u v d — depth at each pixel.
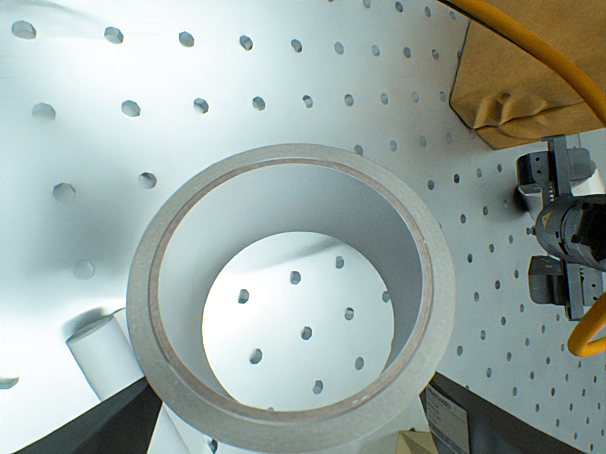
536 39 0.126
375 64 0.403
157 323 0.103
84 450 0.078
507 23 0.127
